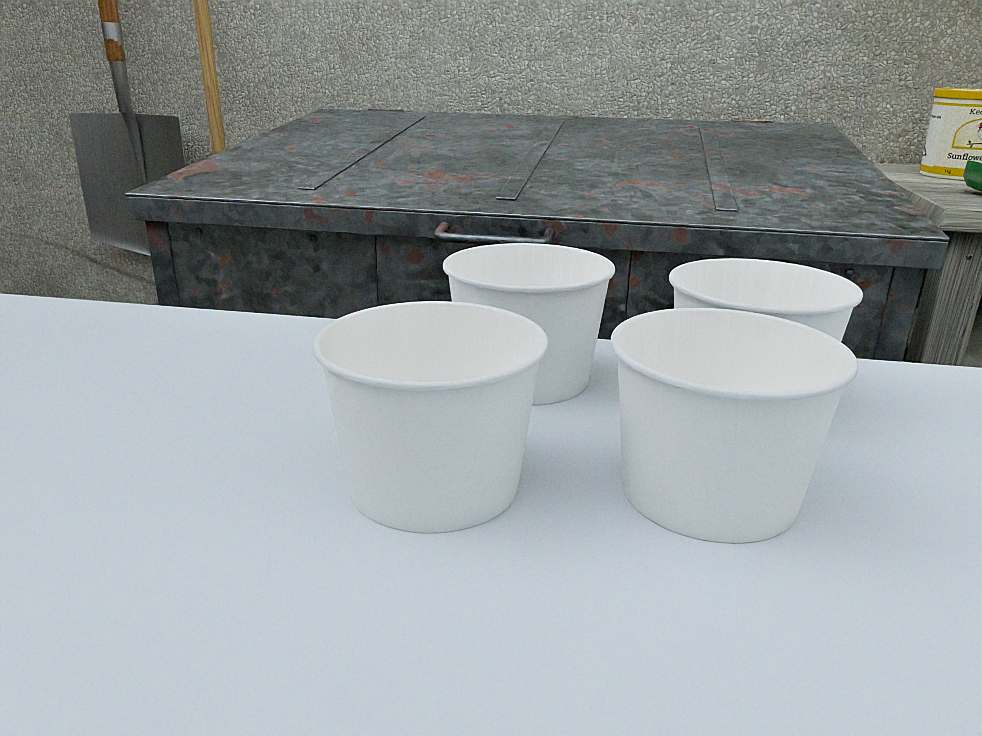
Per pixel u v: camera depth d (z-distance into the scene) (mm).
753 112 1350
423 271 892
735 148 1106
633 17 1331
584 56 1371
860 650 301
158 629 306
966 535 375
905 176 1186
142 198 909
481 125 1271
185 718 266
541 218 822
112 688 278
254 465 428
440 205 857
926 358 1037
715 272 534
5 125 1656
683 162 1032
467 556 353
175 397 510
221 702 272
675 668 291
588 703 274
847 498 405
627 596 329
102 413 486
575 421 485
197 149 1588
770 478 348
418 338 435
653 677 286
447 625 311
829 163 1022
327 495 400
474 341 432
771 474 347
